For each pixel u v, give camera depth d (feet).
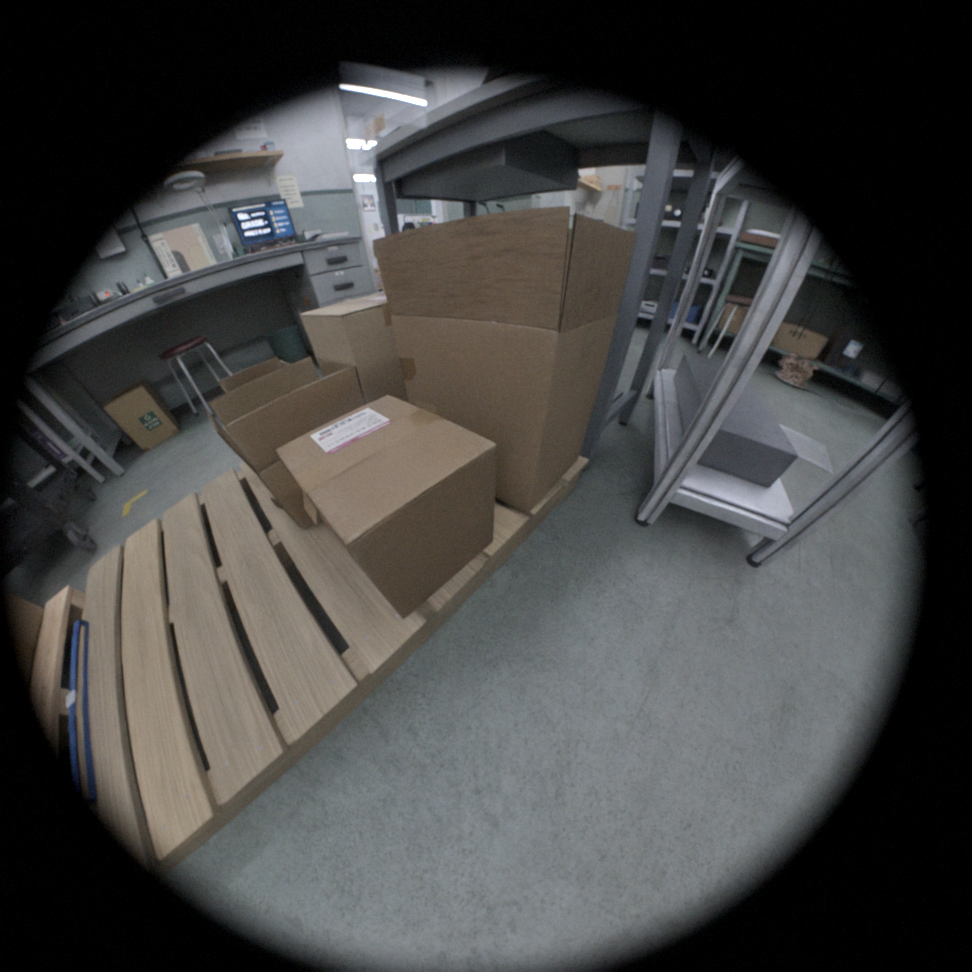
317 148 3.717
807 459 2.560
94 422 3.778
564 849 0.915
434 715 1.353
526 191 2.026
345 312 1.677
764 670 1.272
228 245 3.805
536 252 0.746
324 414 1.493
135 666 1.198
